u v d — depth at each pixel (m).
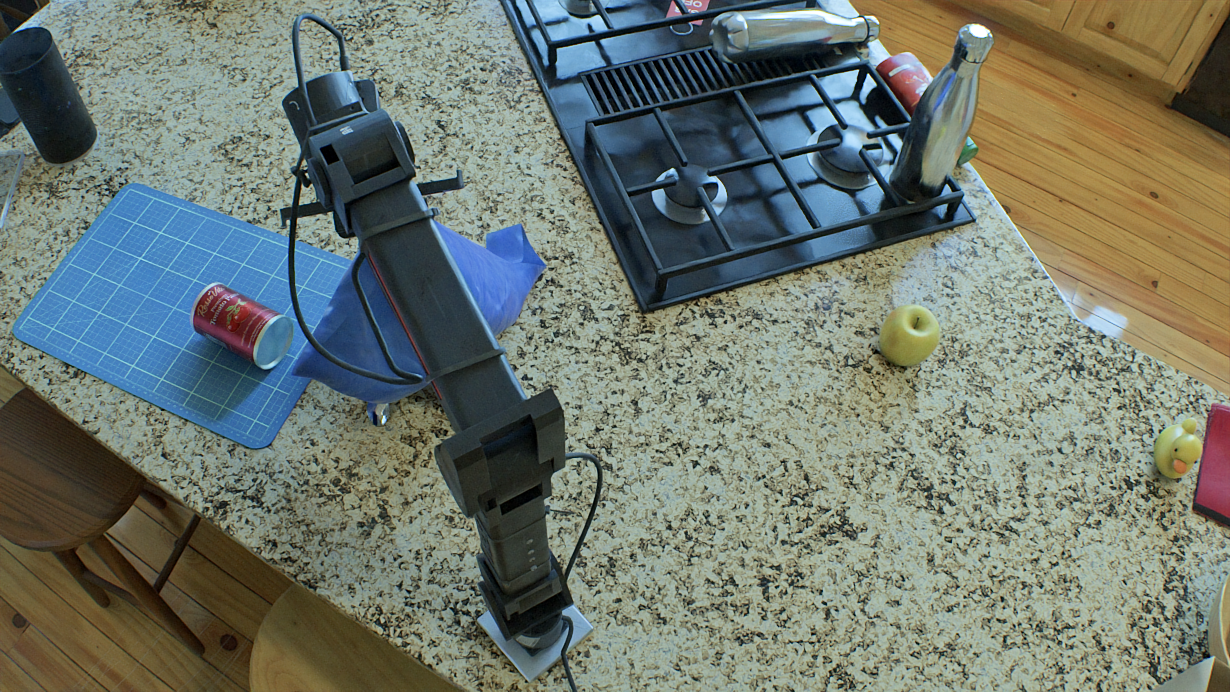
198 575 1.981
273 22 1.567
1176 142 2.827
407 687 1.311
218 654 1.894
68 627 1.896
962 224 1.382
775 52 1.477
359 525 1.107
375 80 1.495
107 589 1.765
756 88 1.453
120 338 1.223
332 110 0.753
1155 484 1.174
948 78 1.191
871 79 1.533
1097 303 2.469
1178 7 2.581
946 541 1.125
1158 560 1.117
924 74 1.473
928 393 1.233
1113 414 1.227
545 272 1.309
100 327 1.230
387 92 1.482
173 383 1.191
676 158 1.418
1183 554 1.122
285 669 1.313
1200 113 2.856
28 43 1.286
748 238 1.344
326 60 1.518
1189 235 2.620
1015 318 1.303
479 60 1.527
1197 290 2.514
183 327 1.236
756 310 1.290
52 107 1.293
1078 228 2.607
